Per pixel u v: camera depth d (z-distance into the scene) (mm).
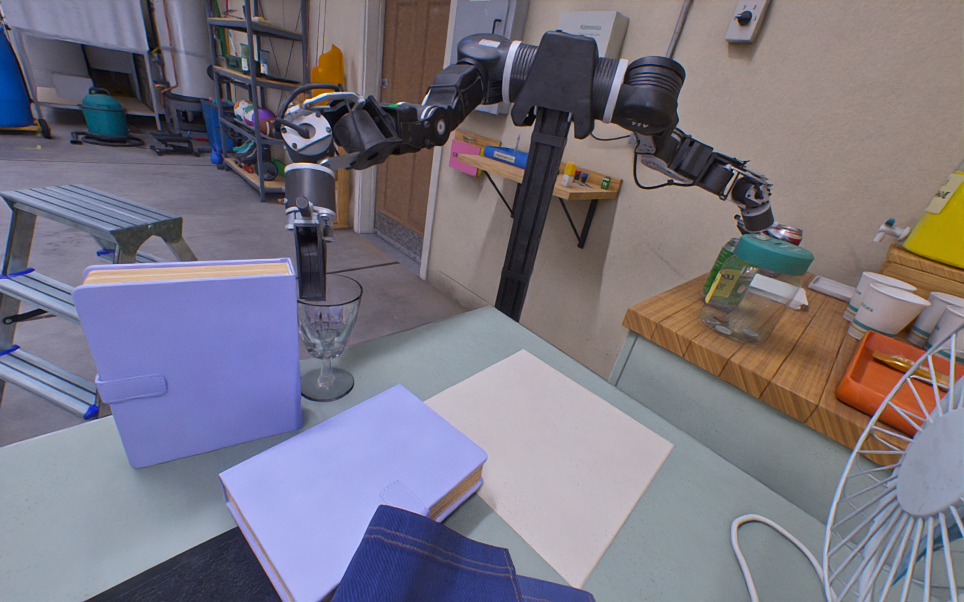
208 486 358
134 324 302
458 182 2174
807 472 515
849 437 469
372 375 532
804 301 786
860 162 1034
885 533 161
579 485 433
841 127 1047
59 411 1249
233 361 356
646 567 365
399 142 555
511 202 1927
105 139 4065
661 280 1475
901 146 977
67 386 1063
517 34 1660
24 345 1466
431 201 2357
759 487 479
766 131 1162
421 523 285
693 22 1237
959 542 427
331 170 473
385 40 2569
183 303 312
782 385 509
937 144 935
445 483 348
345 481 337
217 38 4452
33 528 305
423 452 376
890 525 161
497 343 660
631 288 1567
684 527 411
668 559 376
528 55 685
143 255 1310
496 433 479
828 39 1031
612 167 1523
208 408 366
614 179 1506
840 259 1101
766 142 1167
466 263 2265
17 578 276
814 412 489
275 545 283
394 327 2027
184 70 4581
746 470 569
